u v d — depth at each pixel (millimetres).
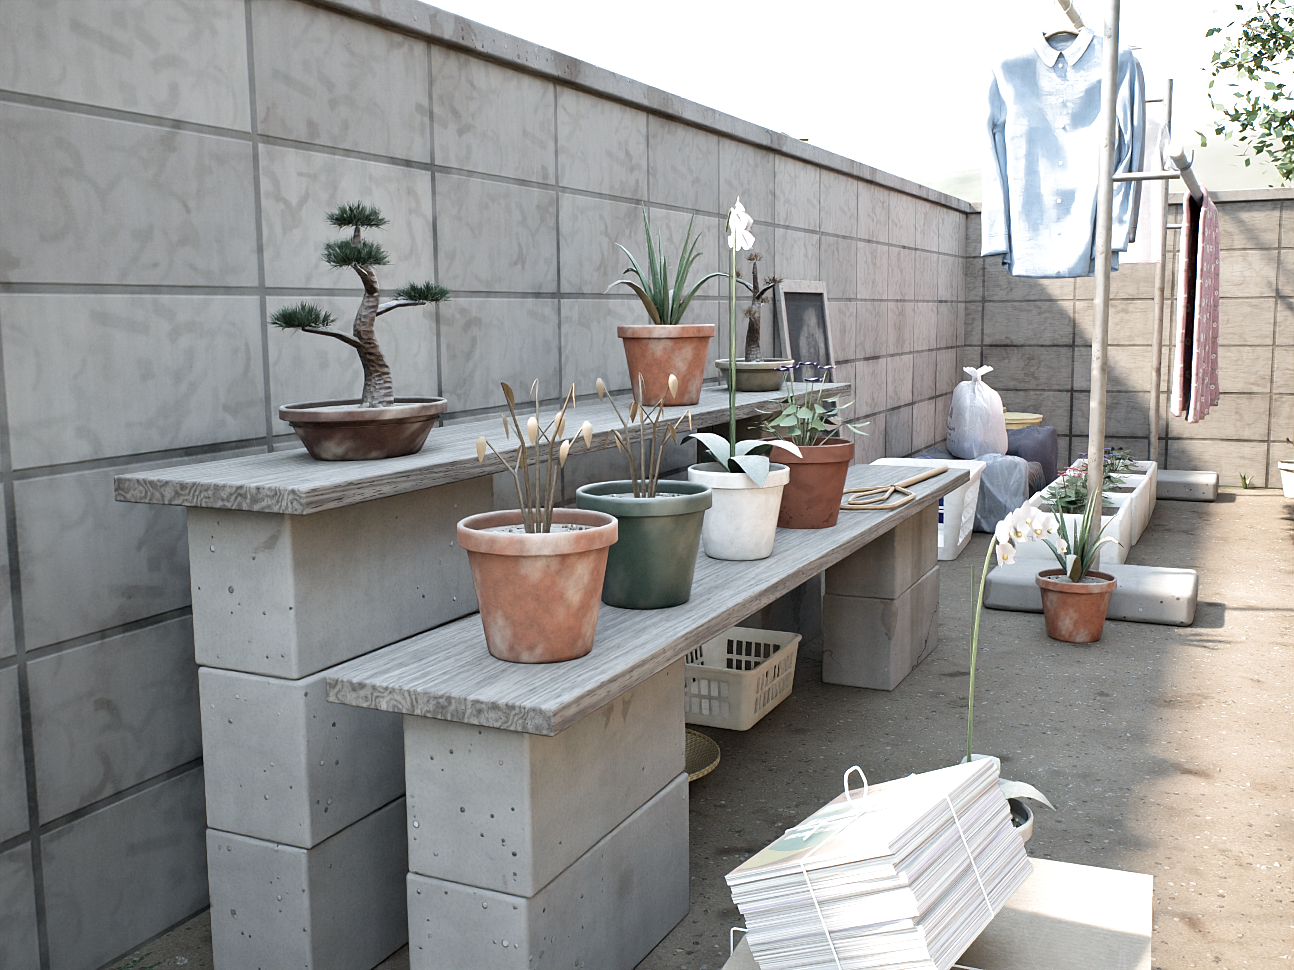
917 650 2707
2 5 1310
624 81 2558
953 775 1254
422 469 1422
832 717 2383
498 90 2166
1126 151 3446
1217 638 2921
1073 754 2172
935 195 5065
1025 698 2487
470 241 2111
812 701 2482
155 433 1521
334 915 1413
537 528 1341
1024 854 1263
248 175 1640
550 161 2336
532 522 1318
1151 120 4704
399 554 1486
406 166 1943
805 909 1136
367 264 1431
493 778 1243
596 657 1319
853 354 4177
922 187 4864
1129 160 3438
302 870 1368
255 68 1643
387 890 1497
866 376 4331
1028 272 3581
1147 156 4734
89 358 1429
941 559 3861
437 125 2011
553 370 2383
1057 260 3548
